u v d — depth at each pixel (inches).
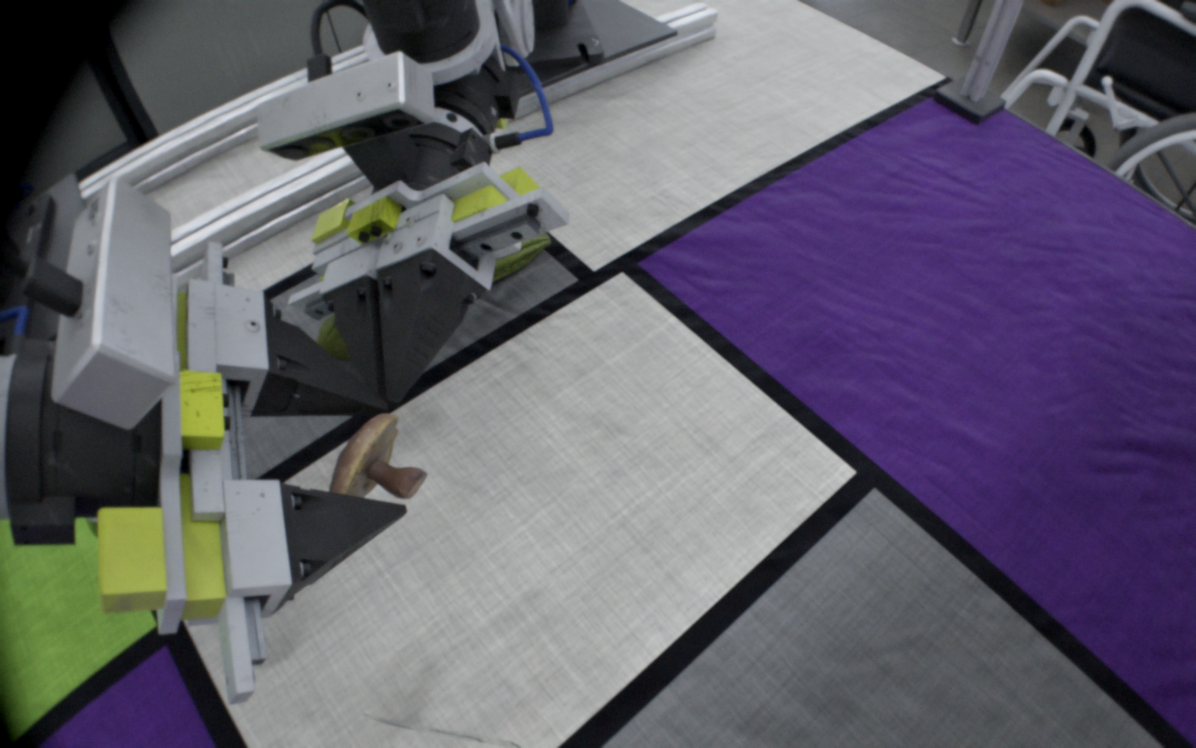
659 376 17.38
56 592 13.27
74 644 12.72
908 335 18.64
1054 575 14.99
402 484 11.56
